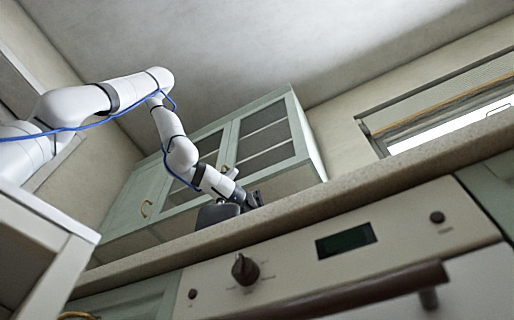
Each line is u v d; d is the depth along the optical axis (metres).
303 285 0.349
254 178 1.125
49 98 0.516
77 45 1.838
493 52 1.408
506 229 0.281
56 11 1.718
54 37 1.811
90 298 0.590
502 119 0.346
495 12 1.586
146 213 1.383
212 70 1.904
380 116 1.555
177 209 1.254
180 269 0.515
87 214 1.592
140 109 2.088
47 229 0.284
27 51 1.629
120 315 0.501
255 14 1.696
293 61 1.844
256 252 0.433
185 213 1.232
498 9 1.575
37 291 0.242
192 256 0.502
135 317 0.480
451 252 0.286
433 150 0.373
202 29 1.759
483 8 1.581
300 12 1.676
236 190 0.823
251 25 1.733
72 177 1.599
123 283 0.567
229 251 0.489
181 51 1.841
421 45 1.733
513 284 0.235
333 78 1.891
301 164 1.059
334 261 0.352
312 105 2.008
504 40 1.432
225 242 0.476
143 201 1.514
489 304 0.234
